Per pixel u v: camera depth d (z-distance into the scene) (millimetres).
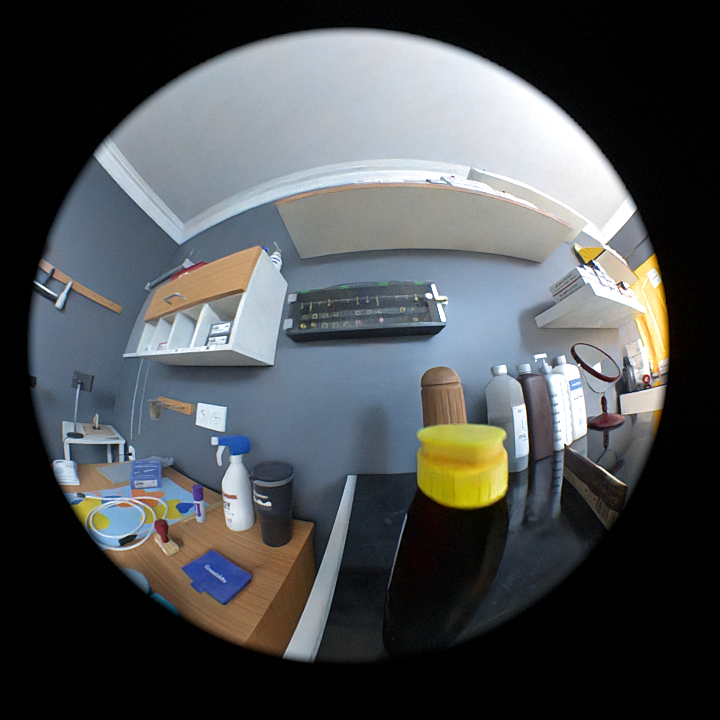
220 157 559
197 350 298
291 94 295
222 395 431
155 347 360
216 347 291
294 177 834
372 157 728
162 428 414
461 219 391
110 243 391
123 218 419
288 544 191
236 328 300
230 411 411
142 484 173
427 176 764
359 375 404
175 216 838
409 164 742
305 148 651
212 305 360
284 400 405
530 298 409
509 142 360
